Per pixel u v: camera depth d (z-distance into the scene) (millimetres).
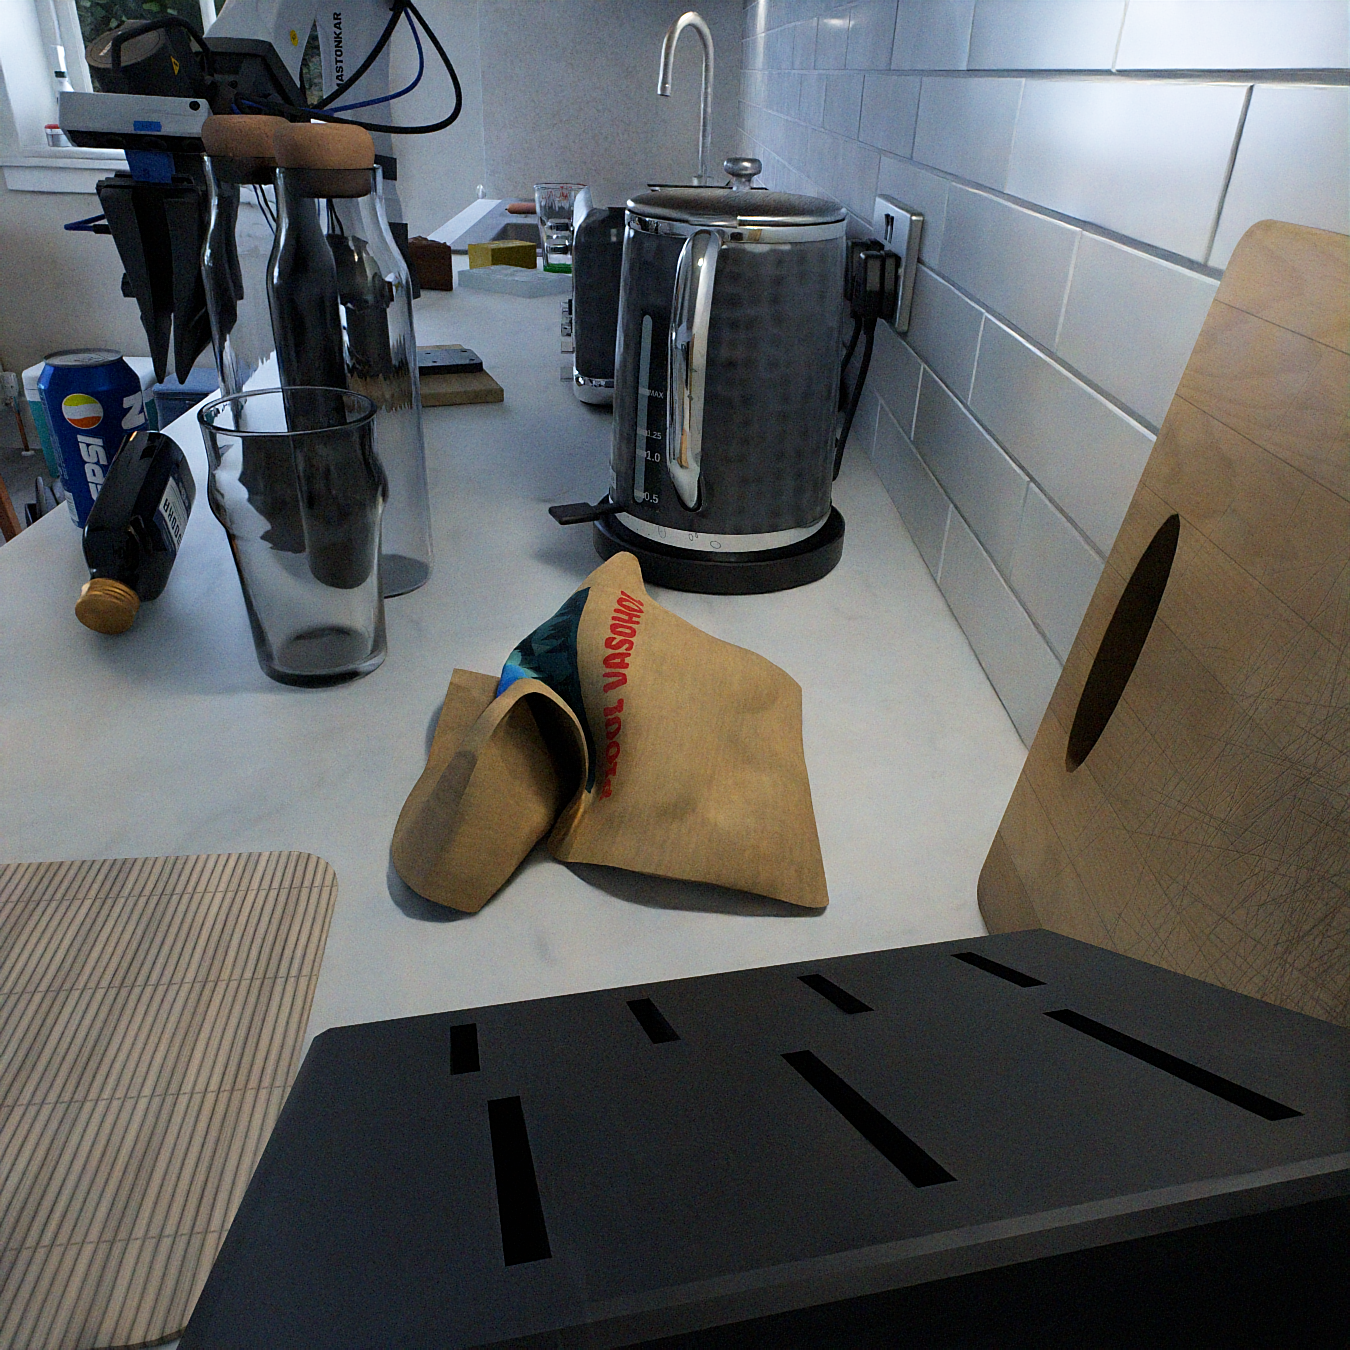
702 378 602
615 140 2683
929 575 755
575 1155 102
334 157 577
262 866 457
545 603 696
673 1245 83
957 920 446
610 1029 143
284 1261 87
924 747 561
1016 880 415
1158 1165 90
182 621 658
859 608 705
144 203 733
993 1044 123
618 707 497
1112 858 348
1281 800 272
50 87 3432
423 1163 104
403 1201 96
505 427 1030
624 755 483
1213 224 386
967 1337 76
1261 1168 88
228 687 591
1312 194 328
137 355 3603
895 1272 78
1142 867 330
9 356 3600
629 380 696
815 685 614
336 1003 396
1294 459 287
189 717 563
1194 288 397
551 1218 90
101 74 736
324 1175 103
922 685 618
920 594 727
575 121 2661
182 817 489
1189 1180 87
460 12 3133
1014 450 588
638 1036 139
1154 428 429
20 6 3263
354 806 501
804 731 570
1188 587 328
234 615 667
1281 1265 81
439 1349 73
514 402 1107
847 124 1125
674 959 421
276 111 850
